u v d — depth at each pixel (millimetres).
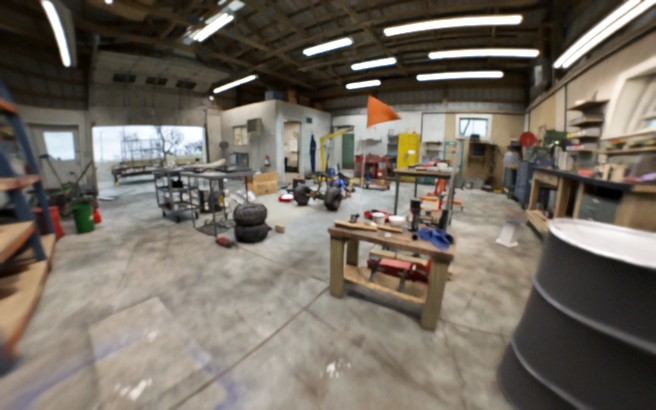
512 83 5469
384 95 7829
